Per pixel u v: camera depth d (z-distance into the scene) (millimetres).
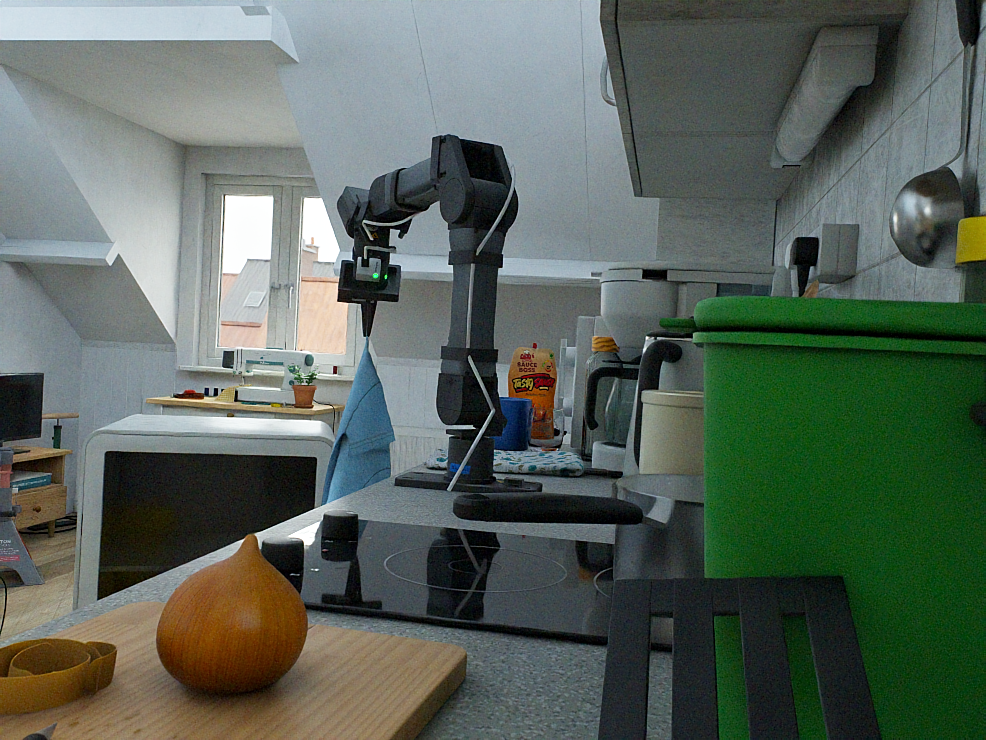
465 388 1144
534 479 1286
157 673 441
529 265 4033
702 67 1135
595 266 3983
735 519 307
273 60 3418
